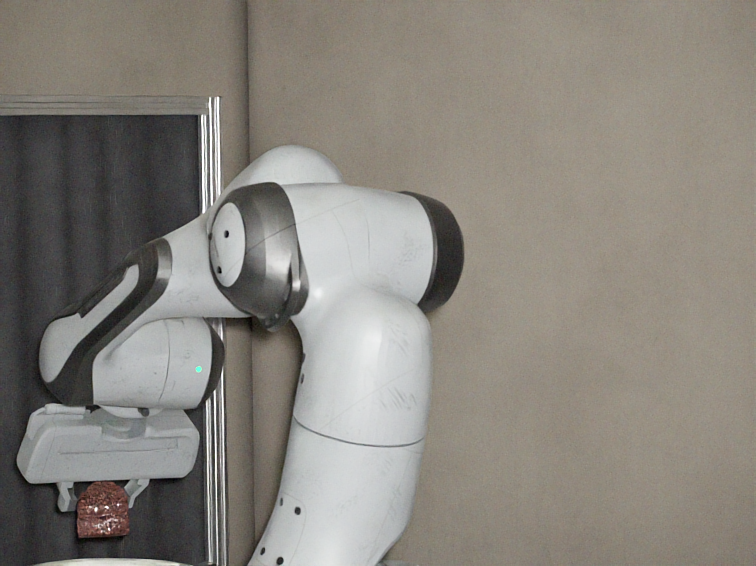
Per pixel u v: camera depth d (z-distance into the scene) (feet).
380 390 4.555
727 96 8.329
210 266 5.243
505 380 9.247
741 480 8.434
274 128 10.119
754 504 8.401
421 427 4.668
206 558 9.875
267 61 10.114
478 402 9.366
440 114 9.380
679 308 8.574
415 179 9.516
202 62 9.963
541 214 9.030
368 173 9.715
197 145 9.703
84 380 5.699
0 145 8.639
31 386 8.908
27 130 8.800
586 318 8.908
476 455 9.400
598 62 8.753
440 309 9.477
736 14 8.268
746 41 8.247
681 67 8.469
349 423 4.568
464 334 9.390
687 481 8.617
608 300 8.820
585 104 8.818
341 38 9.762
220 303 5.315
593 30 8.757
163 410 6.500
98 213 9.157
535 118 9.009
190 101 9.477
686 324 8.556
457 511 9.507
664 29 8.510
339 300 4.634
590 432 8.944
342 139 9.812
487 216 9.240
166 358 5.811
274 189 4.701
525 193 9.081
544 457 9.130
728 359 8.429
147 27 9.620
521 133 9.069
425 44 9.407
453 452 9.494
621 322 8.783
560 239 8.970
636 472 8.793
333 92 9.827
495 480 9.335
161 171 9.534
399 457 4.626
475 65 9.216
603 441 8.900
